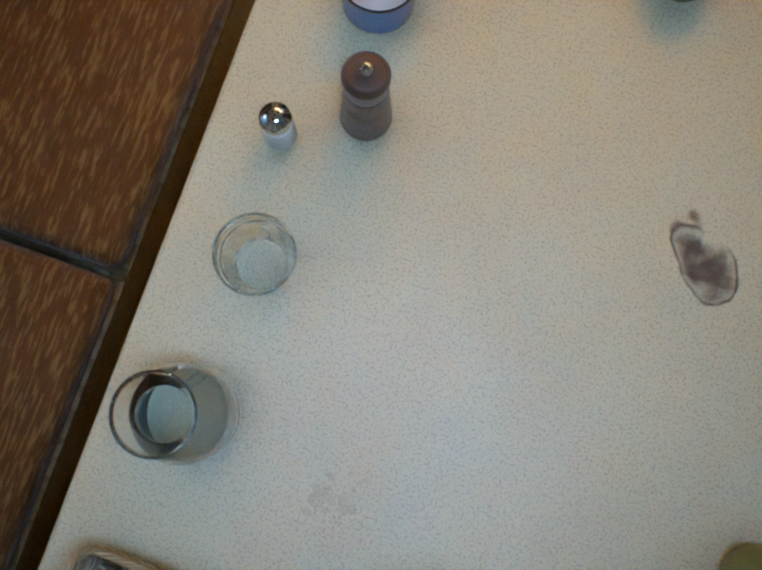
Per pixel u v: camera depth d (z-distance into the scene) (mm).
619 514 1167
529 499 1170
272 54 1238
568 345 1191
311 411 1184
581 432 1179
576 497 1170
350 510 1170
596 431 1179
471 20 1241
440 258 1205
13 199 1513
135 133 1524
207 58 1599
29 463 1467
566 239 1207
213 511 1171
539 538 1164
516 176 1217
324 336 1195
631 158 1219
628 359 1189
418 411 1183
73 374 1488
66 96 1532
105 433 1183
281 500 1172
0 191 1515
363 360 1191
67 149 1522
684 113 1225
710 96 1227
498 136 1223
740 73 1231
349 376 1189
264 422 1183
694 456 1174
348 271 1204
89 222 1508
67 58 1540
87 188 1515
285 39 1240
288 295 1201
